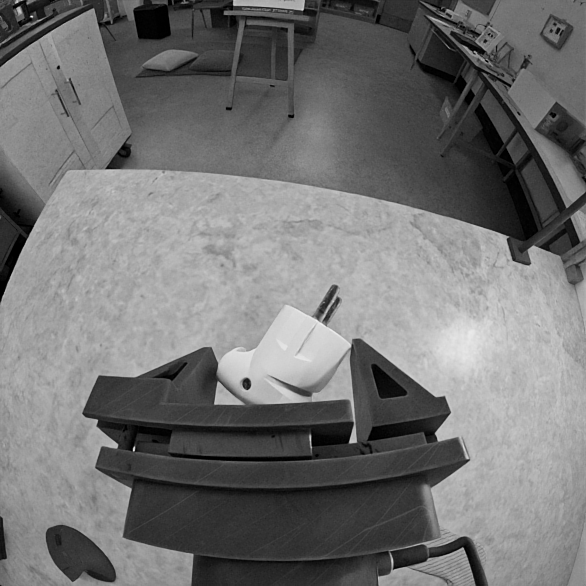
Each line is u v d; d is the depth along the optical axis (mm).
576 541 243
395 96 2116
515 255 489
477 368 394
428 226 496
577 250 477
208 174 487
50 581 166
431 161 1753
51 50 559
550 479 315
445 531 283
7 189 776
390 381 108
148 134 1575
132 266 399
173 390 83
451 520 292
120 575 211
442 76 2585
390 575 254
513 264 494
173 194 461
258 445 67
